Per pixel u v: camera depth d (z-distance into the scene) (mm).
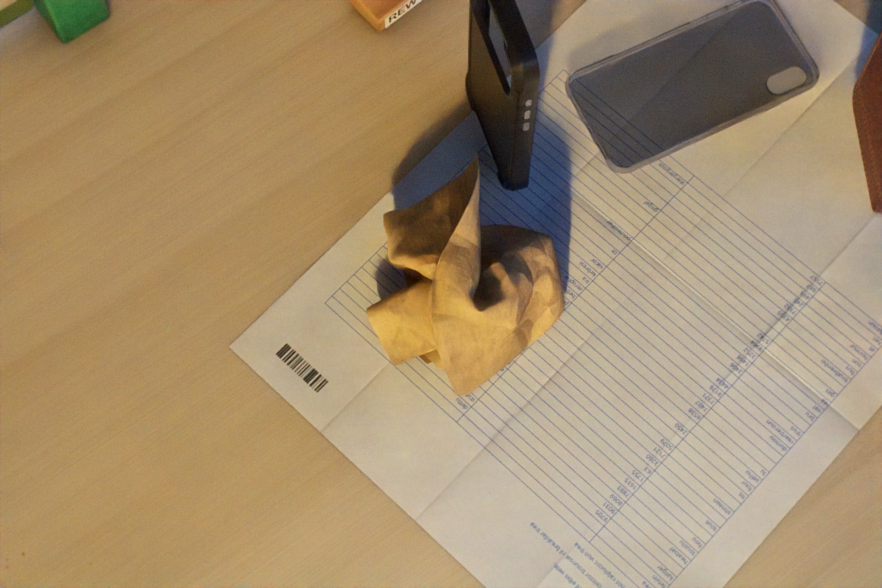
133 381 950
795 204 987
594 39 1030
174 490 925
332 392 945
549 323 950
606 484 924
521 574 905
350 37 1033
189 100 1017
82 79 1023
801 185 991
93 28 1036
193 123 1011
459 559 909
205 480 927
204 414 942
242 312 965
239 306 966
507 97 884
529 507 919
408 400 943
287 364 952
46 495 925
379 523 917
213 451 934
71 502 923
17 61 1028
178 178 997
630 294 966
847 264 972
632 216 985
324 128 1009
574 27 1033
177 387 948
